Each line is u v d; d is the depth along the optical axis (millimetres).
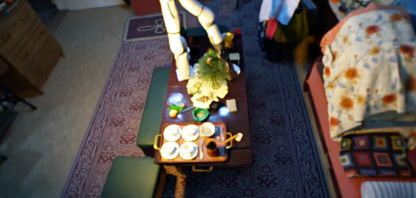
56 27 3438
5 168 2120
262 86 2428
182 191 1854
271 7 2093
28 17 2415
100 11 3609
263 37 2422
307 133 2063
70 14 3632
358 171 1401
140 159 1607
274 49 2588
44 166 2098
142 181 1508
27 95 2653
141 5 3314
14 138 2310
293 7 1982
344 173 1510
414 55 1208
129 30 3221
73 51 3066
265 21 2319
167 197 1836
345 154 1485
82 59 2952
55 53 2788
